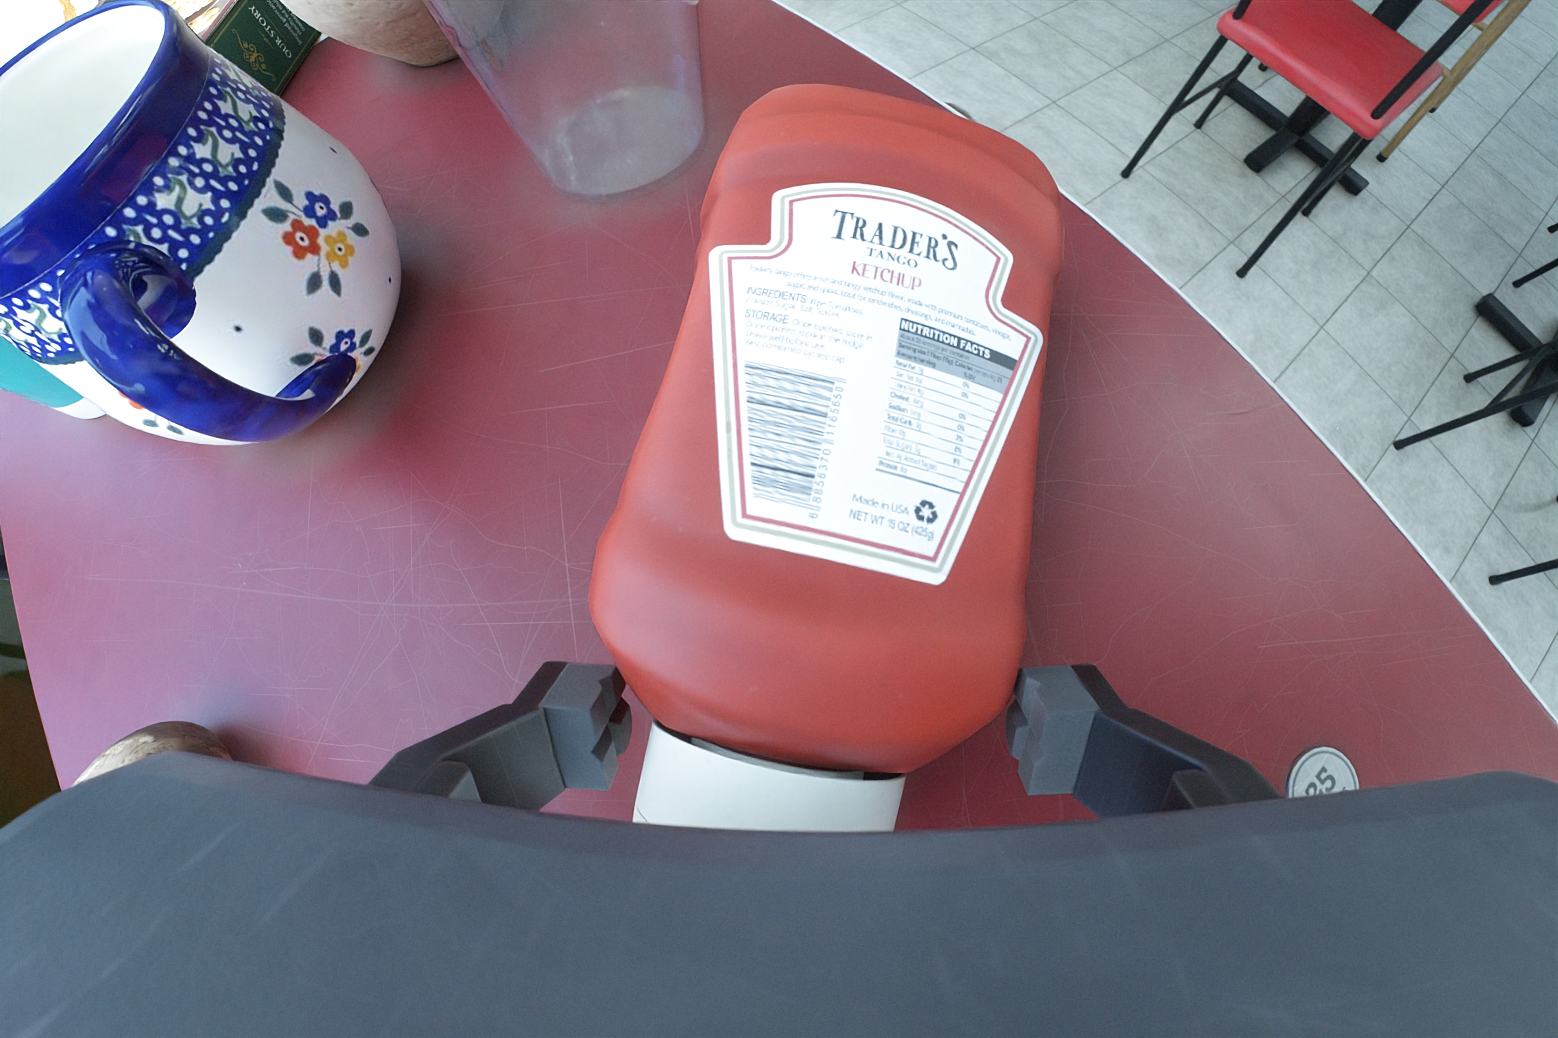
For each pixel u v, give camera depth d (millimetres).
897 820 127
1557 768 116
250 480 157
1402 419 1096
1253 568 136
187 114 86
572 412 155
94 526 157
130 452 163
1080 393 150
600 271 166
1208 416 147
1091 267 160
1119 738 80
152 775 55
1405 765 120
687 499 93
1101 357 152
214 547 152
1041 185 112
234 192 97
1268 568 136
